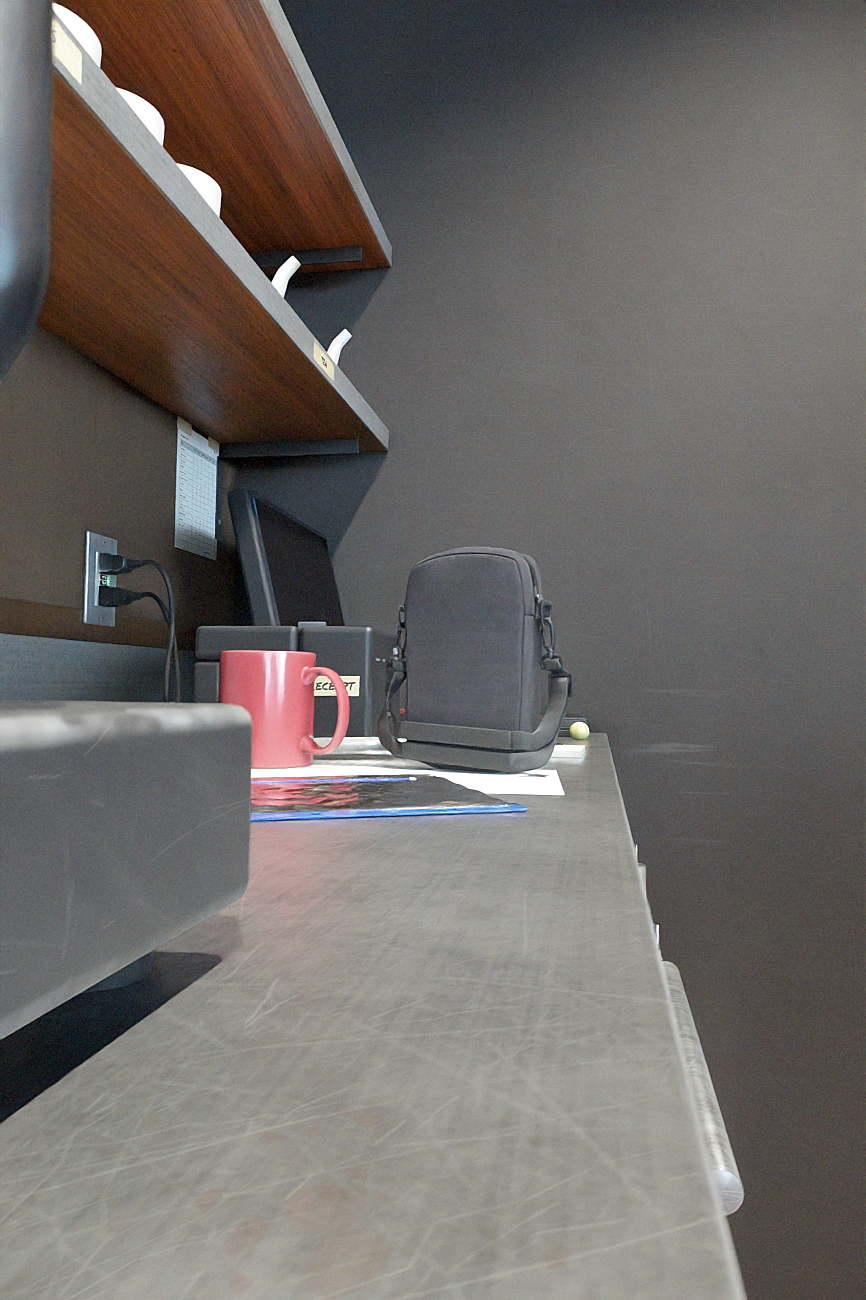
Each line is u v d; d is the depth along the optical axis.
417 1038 0.181
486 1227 0.118
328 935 0.255
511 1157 0.136
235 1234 0.116
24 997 0.141
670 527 1.468
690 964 1.430
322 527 1.568
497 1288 0.106
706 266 1.479
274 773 0.713
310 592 1.369
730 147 1.482
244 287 0.922
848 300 1.439
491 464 1.523
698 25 1.501
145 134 0.713
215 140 1.209
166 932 0.189
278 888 0.313
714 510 1.458
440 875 0.339
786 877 1.412
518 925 0.269
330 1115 0.148
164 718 0.189
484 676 0.733
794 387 1.447
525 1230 0.118
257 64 1.060
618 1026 0.189
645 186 1.503
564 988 0.213
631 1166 0.134
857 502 1.422
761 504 1.446
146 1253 0.112
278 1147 0.138
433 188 1.564
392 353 1.562
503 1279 0.108
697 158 1.490
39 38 0.135
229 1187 0.127
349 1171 0.131
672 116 1.501
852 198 1.446
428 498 1.539
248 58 1.050
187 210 0.787
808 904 1.405
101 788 0.163
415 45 1.582
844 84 1.457
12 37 0.131
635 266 1.499
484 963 0.231
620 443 1.489
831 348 1.440
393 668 0.796
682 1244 0.115
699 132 1.492
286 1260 0.111
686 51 1.502
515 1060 0.171
